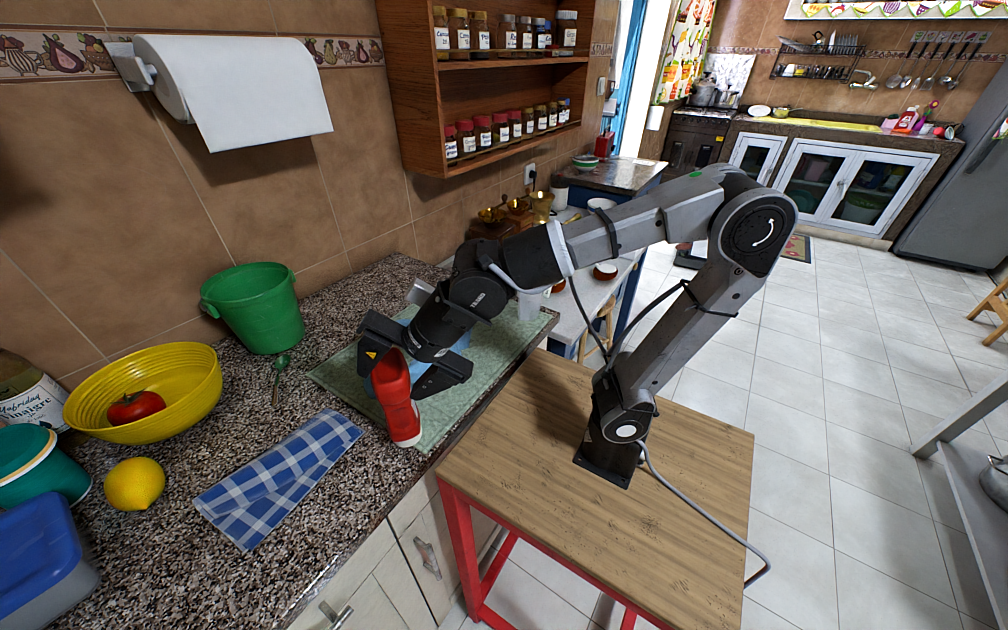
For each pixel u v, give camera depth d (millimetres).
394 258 1078
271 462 518
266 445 578
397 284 964
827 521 1348
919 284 2733
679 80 3093
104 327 618
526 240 338
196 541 467
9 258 510
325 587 489
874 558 1253
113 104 541
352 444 581
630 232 322
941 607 1147
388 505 515
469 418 645
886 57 2933
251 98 577
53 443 466
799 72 3094
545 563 1222
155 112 580
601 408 490
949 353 2114
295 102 631
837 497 1421
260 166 730
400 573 672
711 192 295
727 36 3370
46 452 455
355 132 874
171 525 482
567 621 1100
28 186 502
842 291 2632
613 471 548
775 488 1445
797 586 1184
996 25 2592
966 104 2842
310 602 441
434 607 908
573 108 1524
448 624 1089
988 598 1168
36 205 513
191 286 702
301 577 438
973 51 2689
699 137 3477
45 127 497
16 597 356
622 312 1876
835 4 2721
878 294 2609
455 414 628
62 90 498
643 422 460
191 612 410
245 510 495
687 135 3521
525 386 689
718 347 2116
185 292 697
